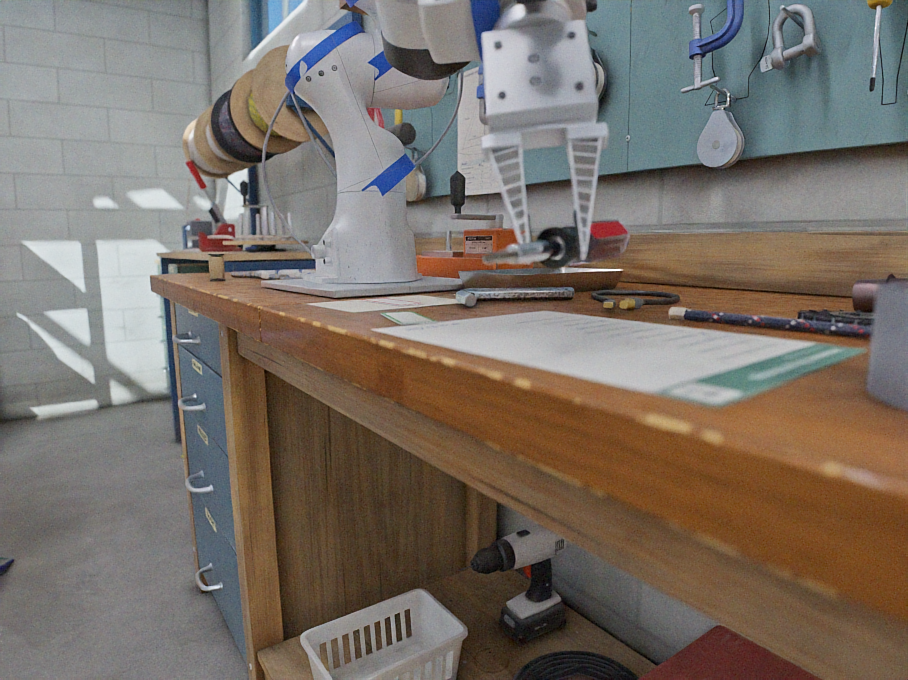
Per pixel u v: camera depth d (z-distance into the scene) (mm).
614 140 1035
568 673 1025
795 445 196
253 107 1901
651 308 626
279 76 1748
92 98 3194
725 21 841
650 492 235
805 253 795
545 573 1149
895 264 704
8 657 1288
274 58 1732
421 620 1115
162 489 2266
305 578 1193
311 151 2286
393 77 854
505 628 1154
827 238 769
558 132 407
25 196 3069
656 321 520
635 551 320
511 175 397
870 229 742
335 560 1230
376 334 451
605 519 337
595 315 566
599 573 1211
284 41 2433
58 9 3034
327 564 1219
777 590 253
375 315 573
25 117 3019
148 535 1896
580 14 438
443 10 433
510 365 333
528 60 406
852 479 172
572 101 389
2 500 2131
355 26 844
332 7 2017
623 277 1064
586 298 745
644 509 239
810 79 753
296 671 1045
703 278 930
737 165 885
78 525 1952
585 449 264
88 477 2372
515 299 703
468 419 339
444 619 1051
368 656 1056
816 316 480
